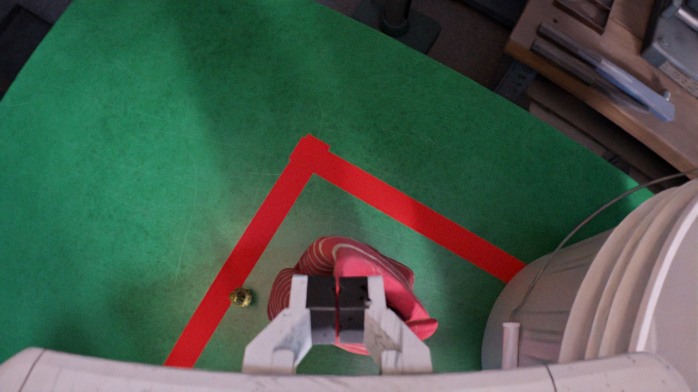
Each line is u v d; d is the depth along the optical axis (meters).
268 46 0.644
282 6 0.660
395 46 0.644
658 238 0.255
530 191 0.596
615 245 0.310
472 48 1.614
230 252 0.578
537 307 0.404
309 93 0.627
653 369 0.107
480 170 0.602
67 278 0.567
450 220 0.587
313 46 0.643
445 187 0.597
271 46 0.644
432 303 0.564
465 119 0.619
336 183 0.598
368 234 0.583
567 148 0.610
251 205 0.591
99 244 0.578
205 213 0.589
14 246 0.576
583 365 0.112
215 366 0.545
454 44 1.617
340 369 0.545
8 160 0.607
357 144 0.610
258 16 0.656
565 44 0.599
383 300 0.145
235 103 0.624
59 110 0.624
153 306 0.561
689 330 0.471
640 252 0.258
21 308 0.555
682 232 0.226
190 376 0.109
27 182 0.598
